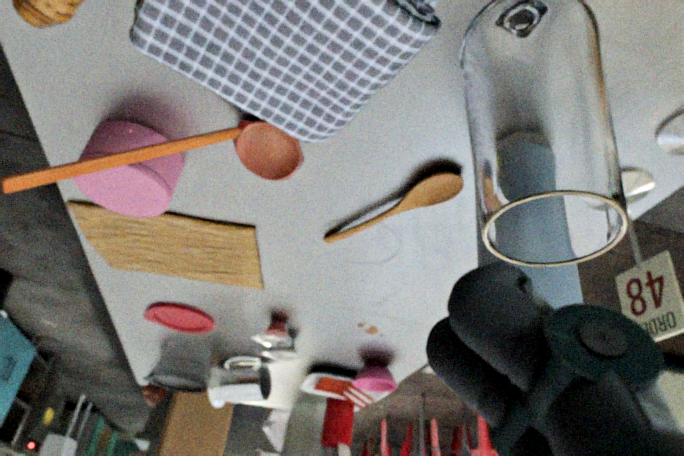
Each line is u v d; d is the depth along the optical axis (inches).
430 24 12.81
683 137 17.04
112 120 19.99
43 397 172.50
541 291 13.97
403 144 19.37
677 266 85.03
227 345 43.16
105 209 25.60
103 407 260.06
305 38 12.63
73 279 118.68
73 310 137.32
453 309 2.93
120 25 16.09
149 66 17.42
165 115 19.44
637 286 17.85
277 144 19.57
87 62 17.57
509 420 3.11
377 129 18.83
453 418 196.33
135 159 16.37
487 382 3.22
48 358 185.42
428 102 17.43
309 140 15.72
